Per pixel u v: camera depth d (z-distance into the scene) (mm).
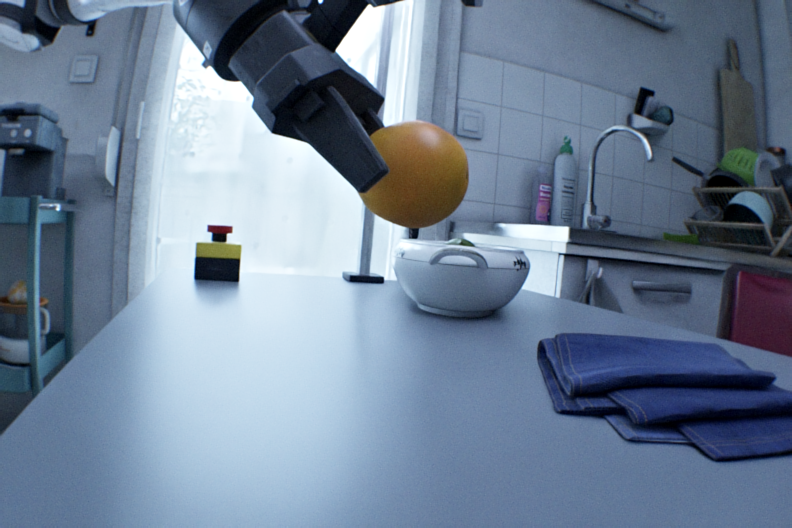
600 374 288
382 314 578
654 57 1763
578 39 1650
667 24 1698
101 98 1229
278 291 686
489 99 1564
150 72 1233
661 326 647
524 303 788
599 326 612
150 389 253
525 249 1166
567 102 1649
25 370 900
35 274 913
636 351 348
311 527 149
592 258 1050
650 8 1696
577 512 168
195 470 175
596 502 175
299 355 365
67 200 1233
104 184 1228
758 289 912
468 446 228
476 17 1531
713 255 1143
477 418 267
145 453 180
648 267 1102
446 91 1511
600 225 1484
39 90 1162
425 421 257
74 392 226
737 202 1421
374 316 560
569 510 169
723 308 957
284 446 210
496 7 1547
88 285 1276
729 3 1897
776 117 1956
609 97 1701
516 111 1595
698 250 1123
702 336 582
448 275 561
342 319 525
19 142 896
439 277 566
